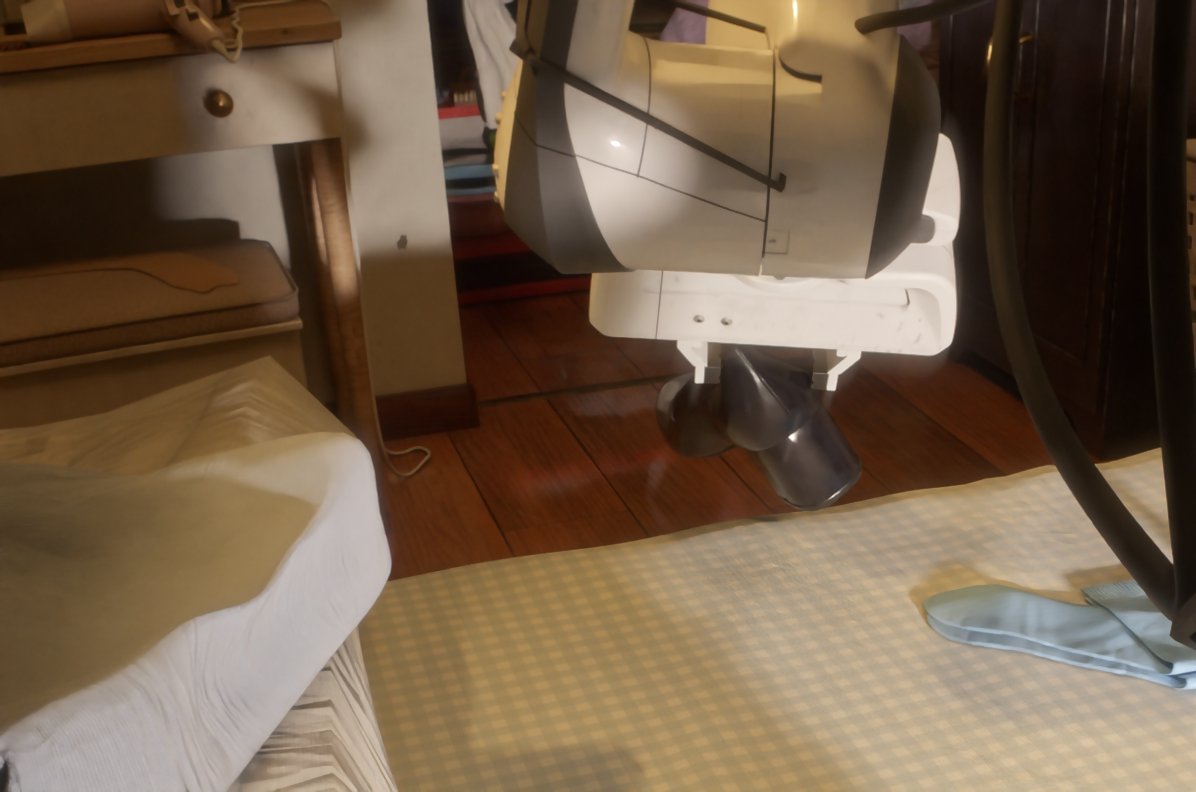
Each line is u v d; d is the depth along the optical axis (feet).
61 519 2.220
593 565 3.380
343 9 7.558
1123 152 7.654
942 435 8.813
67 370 6.079
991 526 3.547
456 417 8.819
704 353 2.917
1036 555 3.439
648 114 1.920
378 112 7.875
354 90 7.773
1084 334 8.238
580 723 2.828
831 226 2.057
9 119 5.968
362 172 7.992
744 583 3.313
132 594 2.114
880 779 2.675
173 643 1.695
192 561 2.119
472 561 7.370
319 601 2.096
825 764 2.715
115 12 5.982
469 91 10.432
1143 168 7.720
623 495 8.050
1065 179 8.098
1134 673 2.980
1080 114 7.826
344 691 2.201
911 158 2.048
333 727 2.029
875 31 2.051
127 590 2.125
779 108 1.996
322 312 8.099
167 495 2.184
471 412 8.841
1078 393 8.449
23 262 7.513
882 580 3.328
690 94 1.988
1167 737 2.797
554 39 1.830
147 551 2.166
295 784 1.881
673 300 2.714
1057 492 3.745
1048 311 8.560
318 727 2.012
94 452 2.927
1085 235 8.038
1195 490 0.804
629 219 2.034
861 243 2.083
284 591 1.995
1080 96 7.788
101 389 6.177
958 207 2.526
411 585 3.318
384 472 8.322
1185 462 0.807
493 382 9.571
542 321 10.663
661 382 9.562
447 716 2.845
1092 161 7.821
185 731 1.662
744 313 2.748
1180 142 0.841
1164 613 0.824
